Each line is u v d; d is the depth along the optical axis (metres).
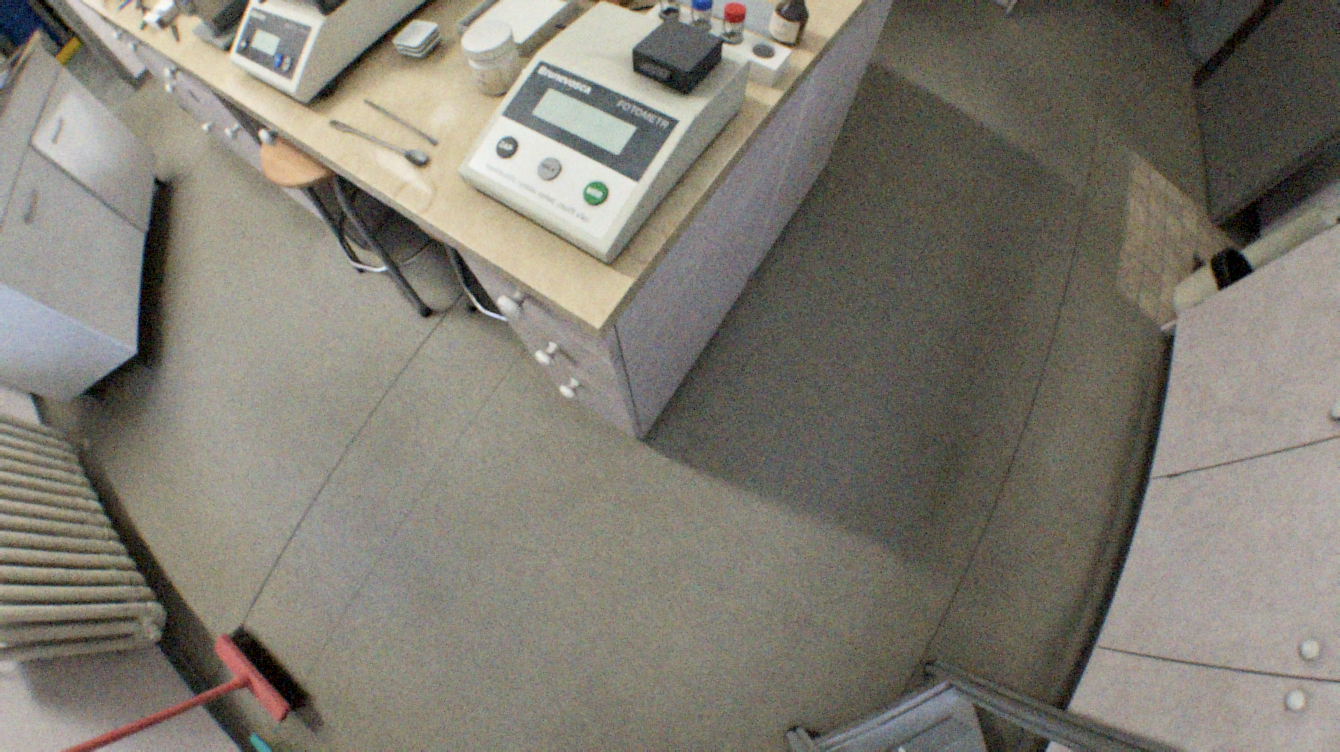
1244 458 0.794
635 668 1.062
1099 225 1.471
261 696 0.885
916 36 1.702
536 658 1.060
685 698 1.044
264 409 1.203
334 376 1.238
